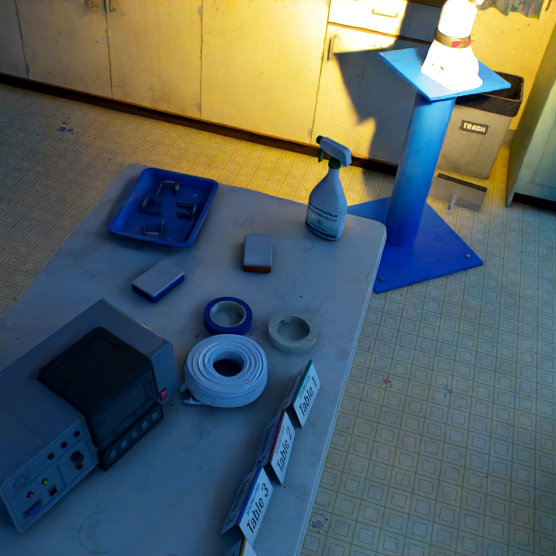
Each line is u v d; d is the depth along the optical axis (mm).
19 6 3294
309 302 1676
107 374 1272
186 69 3252
